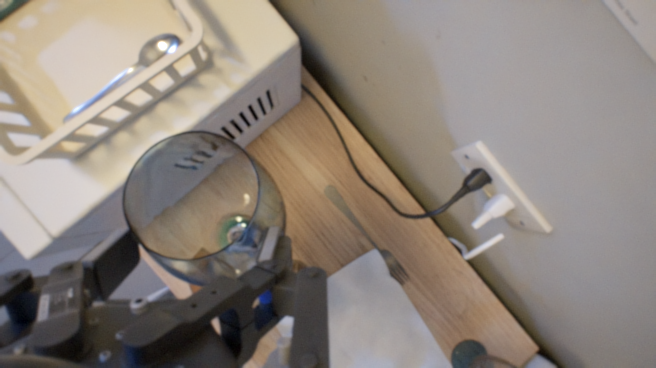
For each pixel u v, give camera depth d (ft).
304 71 2.095
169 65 0.997
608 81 0.724
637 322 1.272
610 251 1.113
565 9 0.693
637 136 0.756
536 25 0.771
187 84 1.216
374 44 1.449
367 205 2.102
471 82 1.097
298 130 2.088
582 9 0.667
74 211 1.189
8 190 1.185
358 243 2.096
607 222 1.029
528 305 2.157
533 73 0.871
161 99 1.211
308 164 2.088
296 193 2.081
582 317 1.631
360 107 2.170
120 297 4.748
